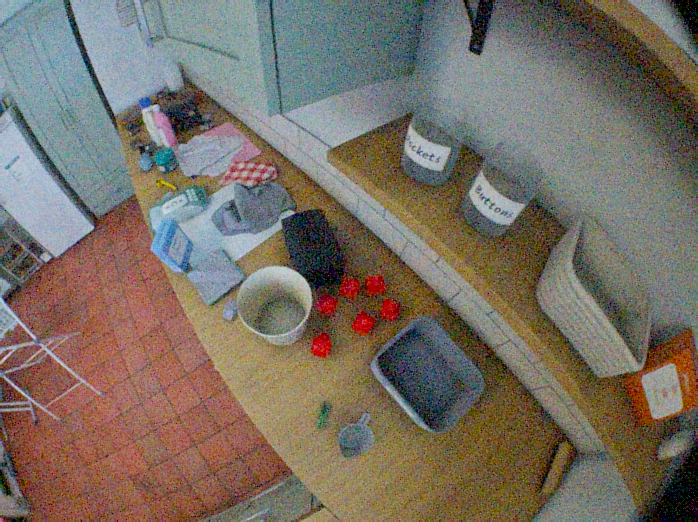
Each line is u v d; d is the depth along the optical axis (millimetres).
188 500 943
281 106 316
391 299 723
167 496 938
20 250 1547
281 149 1055
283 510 581
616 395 152
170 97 1481
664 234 134
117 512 776
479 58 296
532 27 192
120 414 1209
